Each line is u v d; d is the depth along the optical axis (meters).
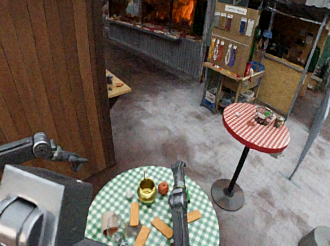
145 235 0.787
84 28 1.453
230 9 2.751
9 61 1.143
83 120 1.861
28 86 1.322
